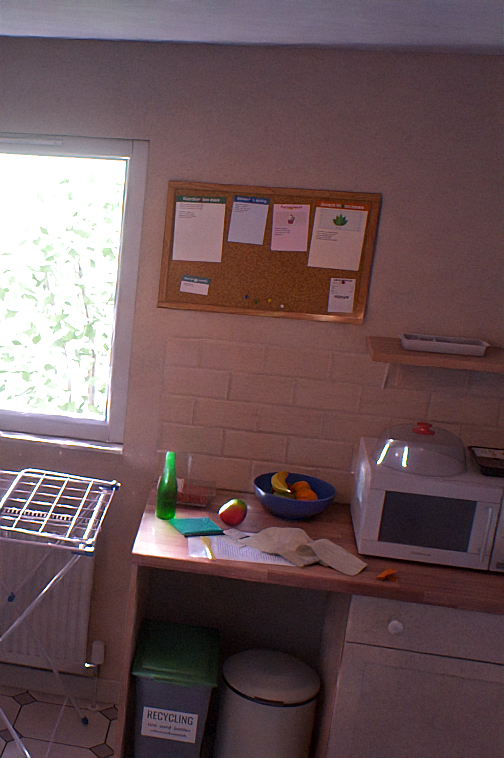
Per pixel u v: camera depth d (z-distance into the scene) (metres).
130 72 3.289
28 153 3.483
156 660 3.288
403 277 3.267
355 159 3.208
